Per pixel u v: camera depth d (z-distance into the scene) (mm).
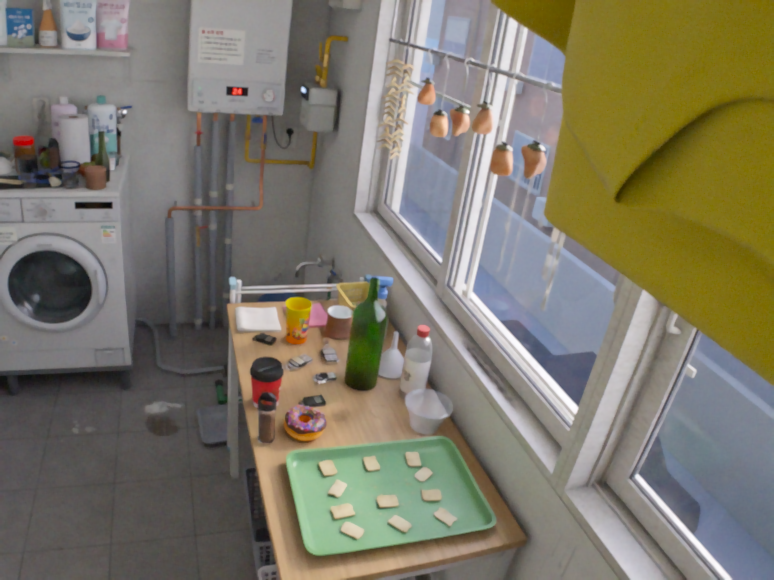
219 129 2730
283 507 1187
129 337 2507
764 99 252
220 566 1871
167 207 2882
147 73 2553
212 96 2476
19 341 2299
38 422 2320
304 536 1098
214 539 1968
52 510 1937
